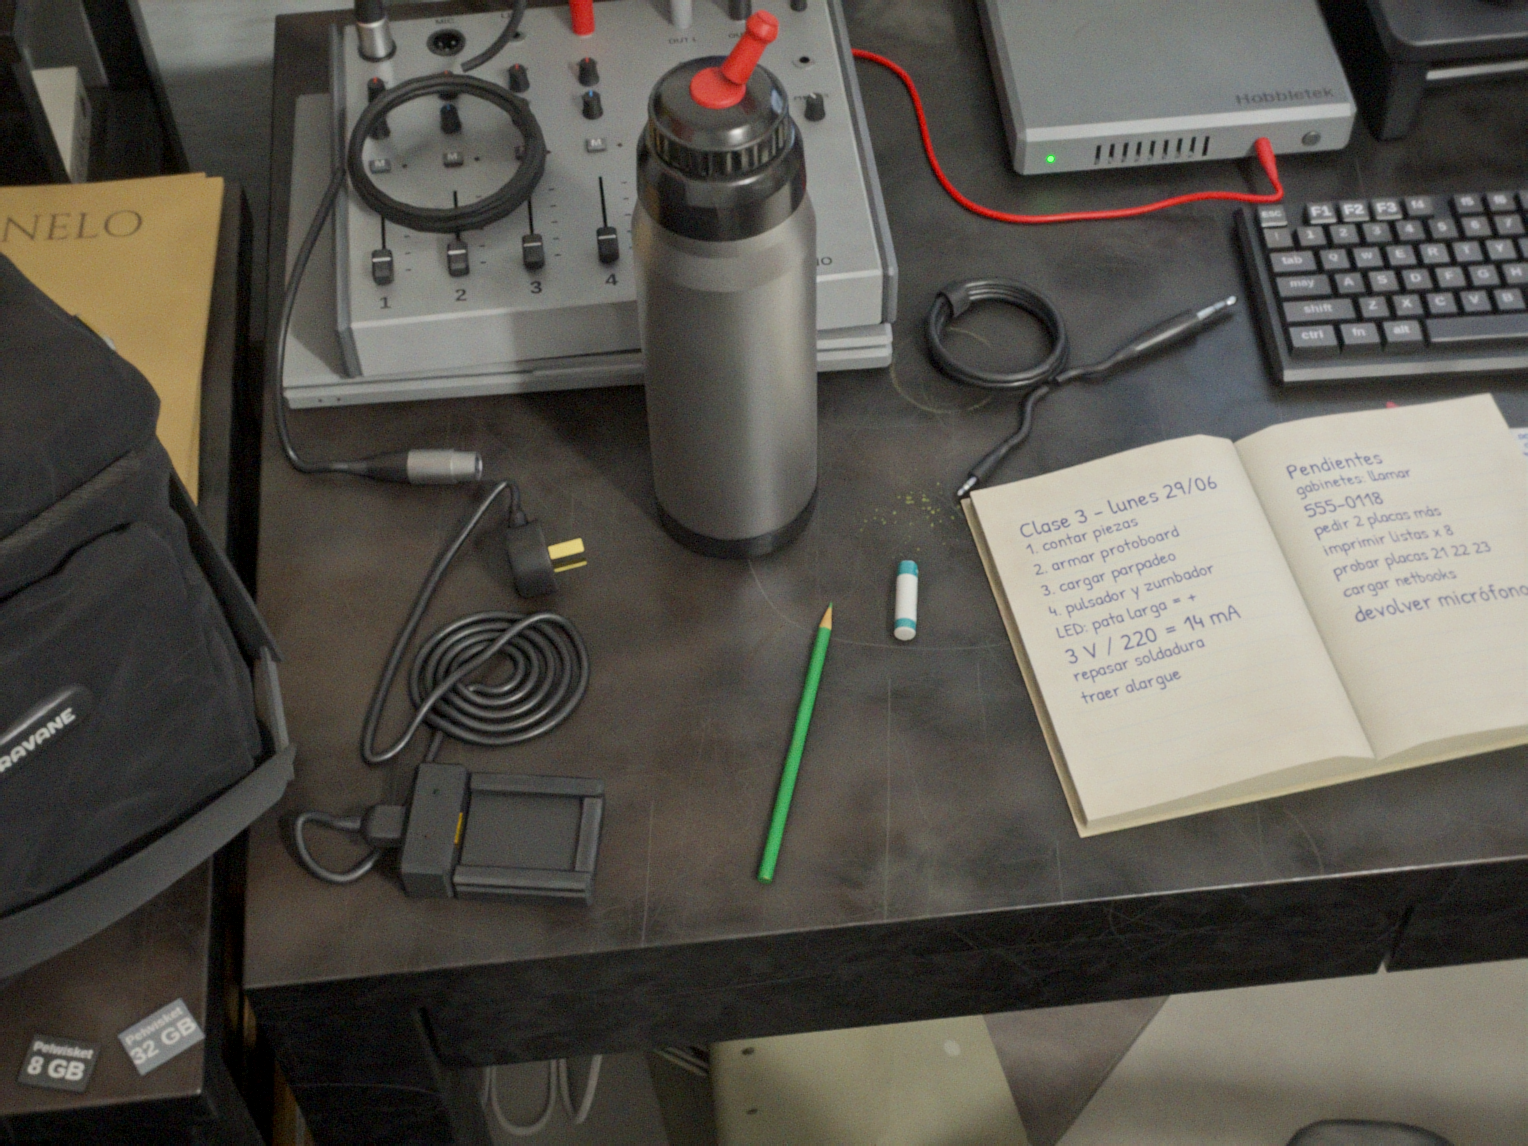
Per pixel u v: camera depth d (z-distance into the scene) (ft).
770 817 3.629
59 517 2.905
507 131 4.219
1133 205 4.413
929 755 3.691
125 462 2.945
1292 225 4.306
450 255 3.985
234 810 3.445
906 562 3.877
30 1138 3.429
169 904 3.556
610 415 4.125
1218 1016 6.078
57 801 3.143
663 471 3.821
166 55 6.287
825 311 4.057
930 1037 5.918
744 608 3.869
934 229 4.385
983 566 3.912
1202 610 3.767
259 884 3.574
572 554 3.942
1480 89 4.586
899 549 3.936
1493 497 3.939
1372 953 3.844
